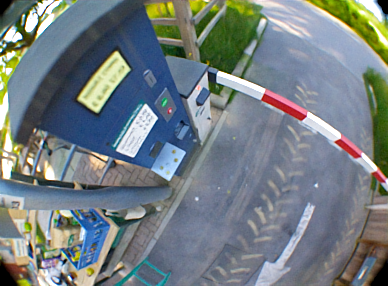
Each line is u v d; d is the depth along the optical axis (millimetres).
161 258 1317
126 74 341
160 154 772
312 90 1711
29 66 129
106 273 972
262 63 1981
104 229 695
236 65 1900
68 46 126
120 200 655
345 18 2314
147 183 1647
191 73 760
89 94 265
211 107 1844
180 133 915
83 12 159
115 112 376
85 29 134
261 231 1280
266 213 1341
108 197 585
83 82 238
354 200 1047
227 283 1097
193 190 1551
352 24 2222
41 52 134
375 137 1097
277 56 2005
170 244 1373
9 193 118
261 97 817
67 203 343
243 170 1540
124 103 394
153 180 1649
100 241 672
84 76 233
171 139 842
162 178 1642
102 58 251
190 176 1614
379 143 1054
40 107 127
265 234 1258
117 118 394
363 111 1400
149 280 1202
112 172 1756
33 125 123
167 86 558
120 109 389
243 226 1338
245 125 1700
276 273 1023
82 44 147
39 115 130
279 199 1363
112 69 291
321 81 1738
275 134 1607
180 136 909
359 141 1290
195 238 1368
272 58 1999
